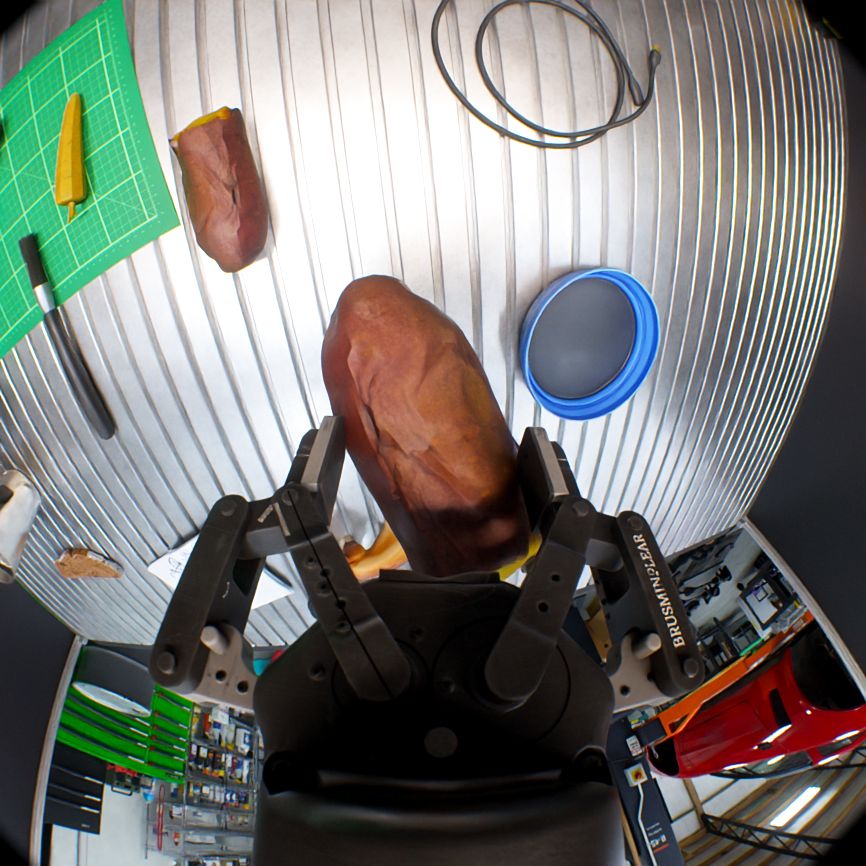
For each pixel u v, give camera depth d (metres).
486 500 0.128
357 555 0.325
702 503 0.642
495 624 0.078
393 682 0.059
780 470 0.626
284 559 0.519
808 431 0.530
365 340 0.125
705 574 3.004
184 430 0.368
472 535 0.127
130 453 0.369
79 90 0.135
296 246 0.289
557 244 0.321
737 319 0.398
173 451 0.385
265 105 0.209
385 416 0.127
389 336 0.126
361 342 0.126
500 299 0.348
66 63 0.107
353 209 0.280
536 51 0.204
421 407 0.126
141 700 1.205
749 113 0.220
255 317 0.318
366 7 0.172
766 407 0.525
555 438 0.461
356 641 0.065
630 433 0.481
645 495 0.574
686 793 3.921
